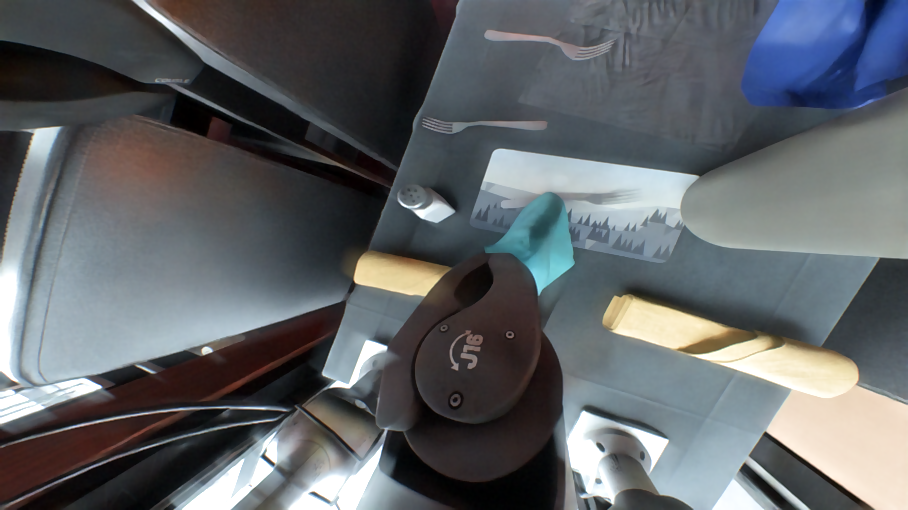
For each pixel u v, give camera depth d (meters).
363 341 0.337
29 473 0.236
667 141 0.259
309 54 0.250
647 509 0.202
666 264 0.266
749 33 0.241
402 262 0.279
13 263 0.177
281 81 0.240
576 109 0.272
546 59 0.275
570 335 0.289
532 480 0.067
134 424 0.300
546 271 0.190
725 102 0.248
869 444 0.506
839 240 0.147
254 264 0.310
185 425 0.329
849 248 0.151
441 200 0.245
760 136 0.245
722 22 0.244
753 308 0.255
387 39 0.324
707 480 0.272
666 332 0.244
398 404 0.052
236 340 0.516
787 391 0.254
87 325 0.209
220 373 0.409
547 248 0.180
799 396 0.633
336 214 0.396
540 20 0.274
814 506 0.544
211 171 0.233
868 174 0.115
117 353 0.234
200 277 0.264
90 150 0.173
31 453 0.250
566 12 0.268
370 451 0.207
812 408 0.603
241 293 0.312
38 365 0.196
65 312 0.196
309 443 0.189
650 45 0.256
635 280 0.273
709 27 0.246
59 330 0.197
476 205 0.297
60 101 0.053
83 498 0.241
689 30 0.249
